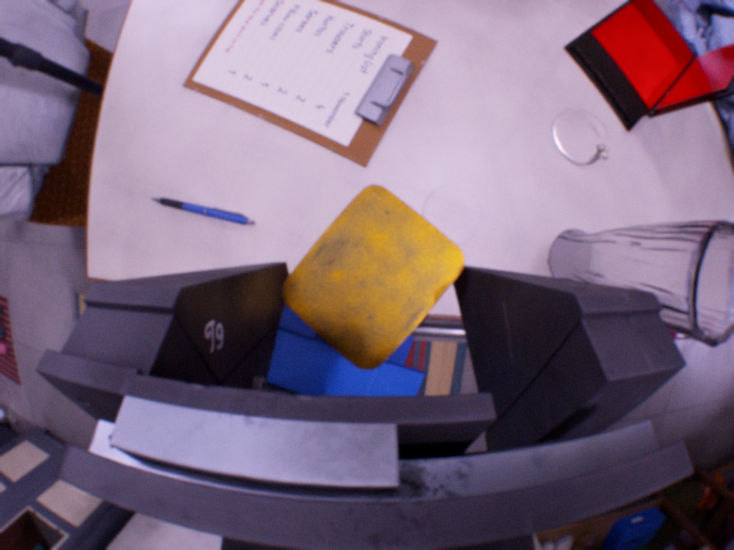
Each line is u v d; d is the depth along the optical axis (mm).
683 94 214
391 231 132
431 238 130
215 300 72
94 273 346
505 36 300
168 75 316
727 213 307
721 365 1075
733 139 274
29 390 1224
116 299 54
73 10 332
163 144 326
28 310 1162
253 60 309
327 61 307
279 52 307
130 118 323
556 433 64
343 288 133
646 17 267
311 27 303
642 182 312
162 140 325
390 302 131
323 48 305
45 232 1110
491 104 311
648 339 51
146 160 328
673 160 305
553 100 307
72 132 541
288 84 311
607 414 59
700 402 1100
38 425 1253
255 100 314
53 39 300
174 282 64
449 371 1105
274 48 306
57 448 1107
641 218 317
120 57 313
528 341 76
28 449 981
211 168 328
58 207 537
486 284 109
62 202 545
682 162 305
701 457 1141
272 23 303
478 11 298
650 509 1014
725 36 201
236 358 84
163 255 340
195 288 62
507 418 85
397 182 324
